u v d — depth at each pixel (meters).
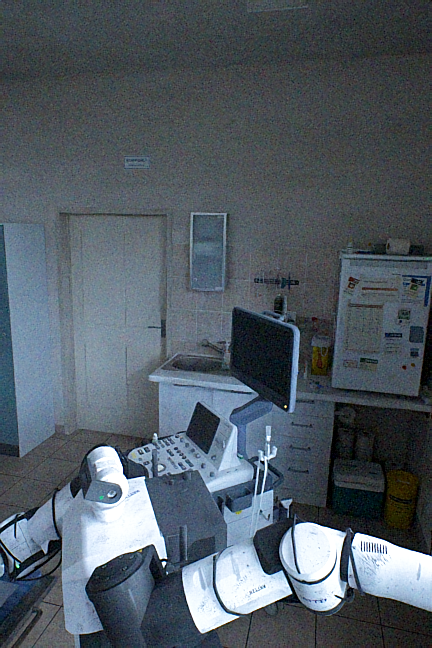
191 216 3.072
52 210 3.450
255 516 1.972
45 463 3.343
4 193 3.521
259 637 1.957
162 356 3.589
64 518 0.877
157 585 0.647
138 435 3.791
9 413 3.329
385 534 2.658
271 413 2.861
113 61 2.924
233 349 2.149
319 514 2.830
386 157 2.816
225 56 2.786
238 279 3.194
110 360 3.728
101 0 2.145
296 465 2.890
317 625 2.026
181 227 3.228
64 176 3.370
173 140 3.118
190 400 2.981
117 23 2.381
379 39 2.482
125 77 3.112
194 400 2.974
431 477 2.482
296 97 2.873
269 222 3.070
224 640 1.938
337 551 0.603
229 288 3.224
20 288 3.258
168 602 0.617
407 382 2.544
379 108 2.771
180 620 0.607
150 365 3.647
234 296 3.226
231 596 0.611
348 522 2.759
